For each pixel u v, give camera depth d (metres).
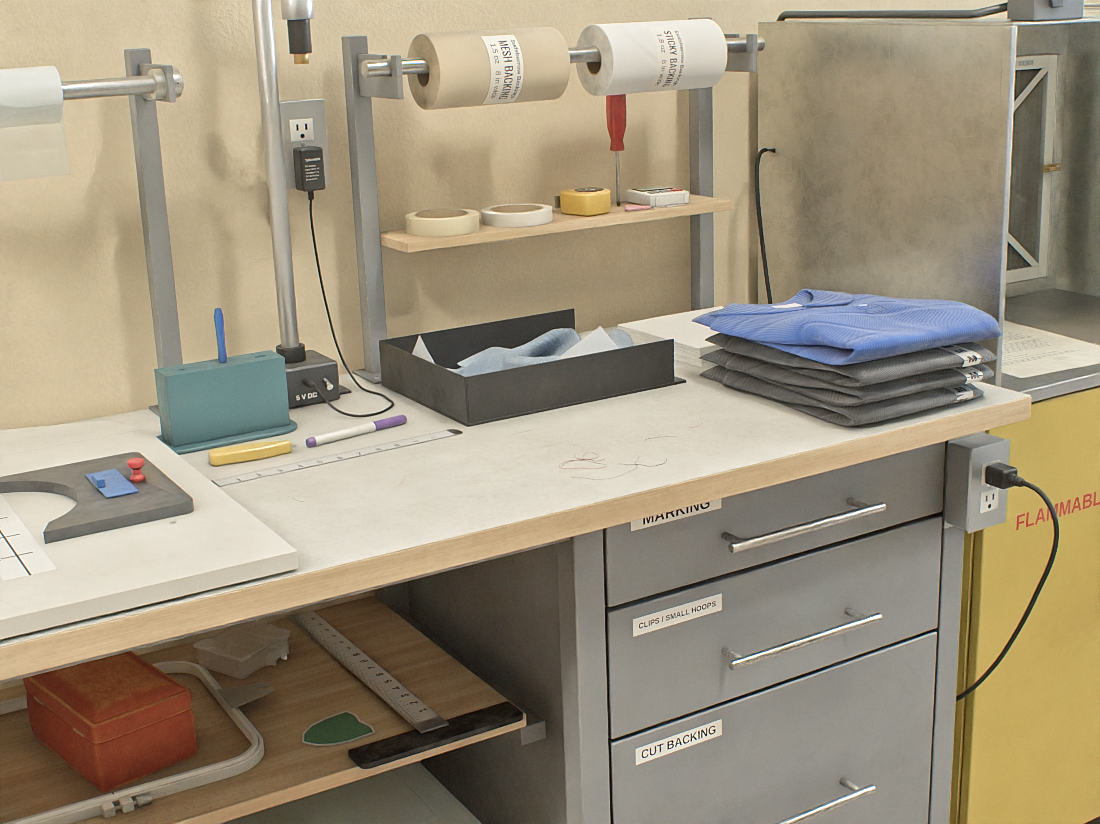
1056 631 2.203
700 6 2.314
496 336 2.115
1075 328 2.381
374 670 1.927
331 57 2.017
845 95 2.198
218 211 1.982
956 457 1.908
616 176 2.219
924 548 1.939
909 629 1.959
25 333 1.884
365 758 1.701
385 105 2.074
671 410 1.866
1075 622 2.223
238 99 1.962
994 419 1.842
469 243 2.029
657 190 2.238
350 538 1.468
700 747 1.806
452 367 2.089
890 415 1.761
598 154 2.277
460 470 1.664
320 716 1.823
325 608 2.147
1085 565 2.204
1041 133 2.551
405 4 2.056
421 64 1.911
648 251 2.366
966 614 2.119
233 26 1.936
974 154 1.999
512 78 1.945
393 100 2.079
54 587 1.313
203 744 1.763
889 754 1.995
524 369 1.853
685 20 2.115
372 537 1.469
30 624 1.262
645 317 2.392
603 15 2.226
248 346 2.048
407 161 2.111
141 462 1.554
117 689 1.694
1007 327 2.401
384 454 1.733
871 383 1.731
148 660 1.996
